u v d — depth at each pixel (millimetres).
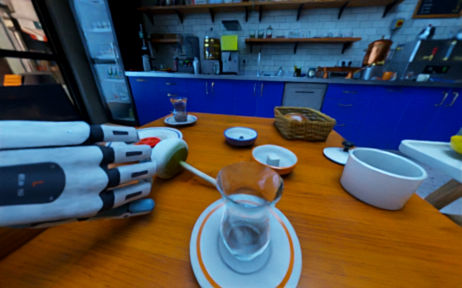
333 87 1751
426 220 197
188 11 2165
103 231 171
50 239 162
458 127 1677
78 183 116
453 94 1569
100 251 152
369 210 209
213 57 2109
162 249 156
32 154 101
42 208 105
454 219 423
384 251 160
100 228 175
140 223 182
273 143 407
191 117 572
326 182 262
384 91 1672
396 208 207
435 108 1647
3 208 94
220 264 138
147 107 2337
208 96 2080
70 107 764
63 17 2010
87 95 2380
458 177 281
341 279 137
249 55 2310
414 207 217
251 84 1909
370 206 216
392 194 198
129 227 177
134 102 2375
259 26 2139
